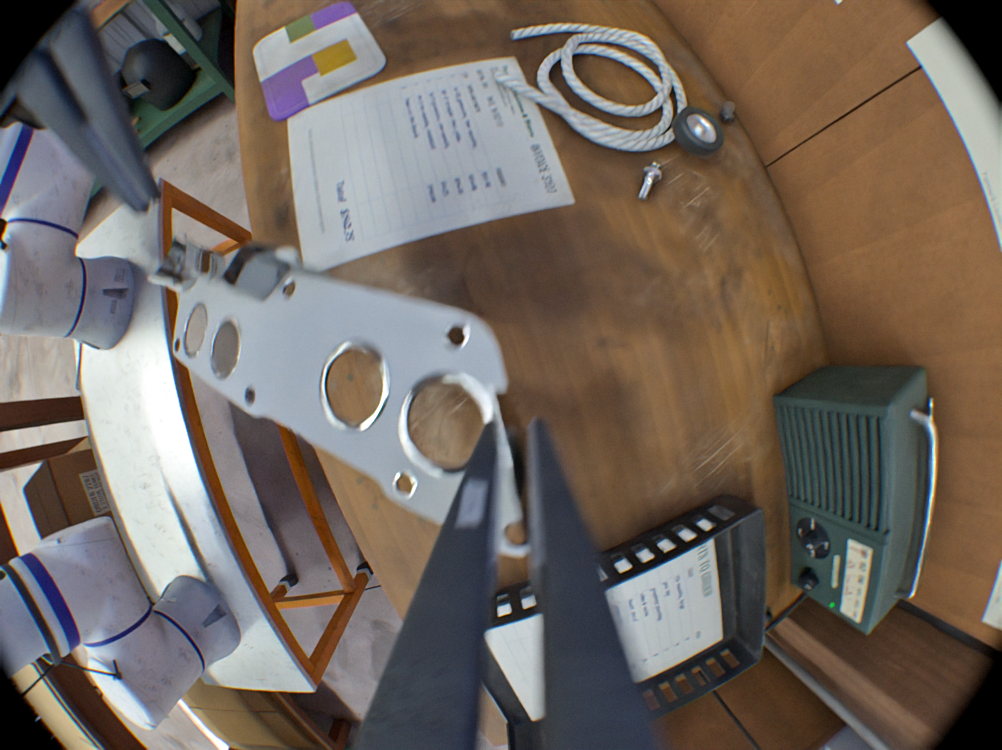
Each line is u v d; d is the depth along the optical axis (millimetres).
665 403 335
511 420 109
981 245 105
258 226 304
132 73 512
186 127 957
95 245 442
